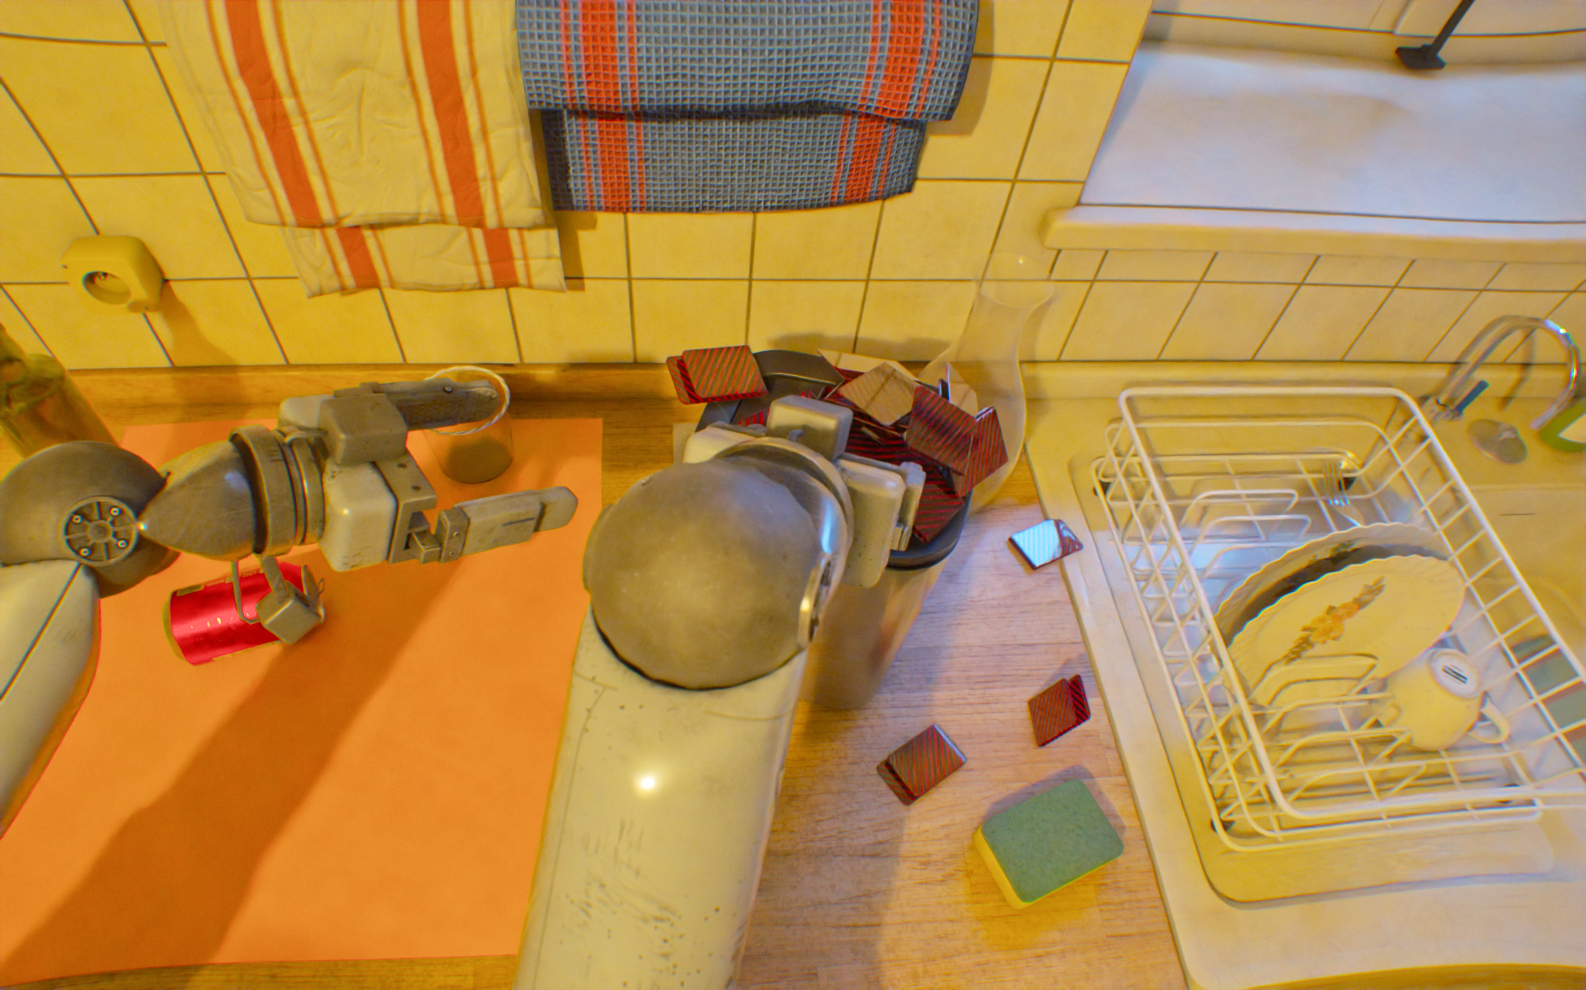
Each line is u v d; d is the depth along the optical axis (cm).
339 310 86.5
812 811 73.5
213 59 57.3
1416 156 95.5
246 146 62.7
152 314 84.7
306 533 47.5
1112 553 92.9
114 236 77.3
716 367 64.8
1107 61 72.8
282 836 69.1
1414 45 107.9
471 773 73.2
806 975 66.3
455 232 76.3
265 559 49.4
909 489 43.3
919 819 73.7
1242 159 91.4
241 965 63.5
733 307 90.1
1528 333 102.2
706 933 28.2
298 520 46.6
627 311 89.4
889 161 75.7
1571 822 77.2
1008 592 87.3
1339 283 93.9
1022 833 70.4
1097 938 69.1
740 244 84.1
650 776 27.1
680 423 96.6
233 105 60.0
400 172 66.0
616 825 27.3
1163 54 103.7
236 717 74.3
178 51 56.6
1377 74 106.3
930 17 59.9
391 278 80.1
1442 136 98.7
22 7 62.5
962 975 67.0
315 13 56.5
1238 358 102.1
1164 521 95.9
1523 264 93.4
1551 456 104.1
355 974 63.9
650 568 26.6
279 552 47.0
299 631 52.5
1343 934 70.2
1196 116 95.8
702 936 28.2
